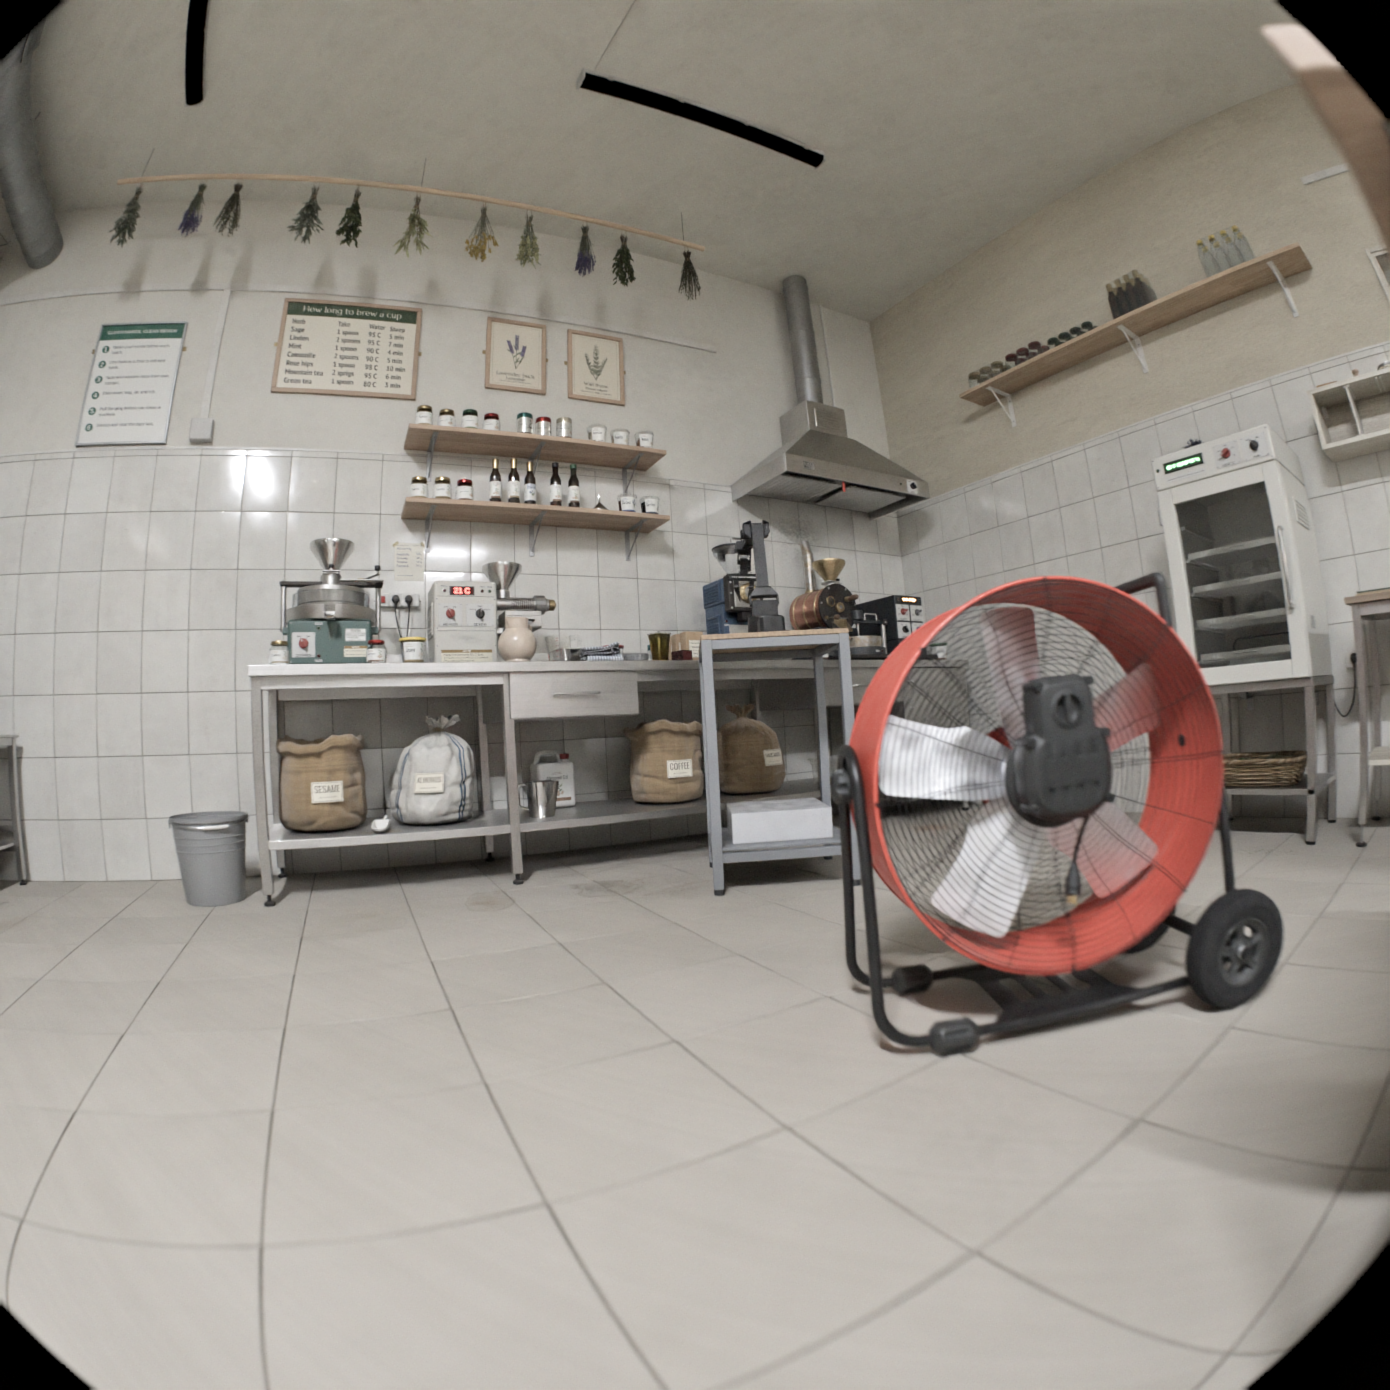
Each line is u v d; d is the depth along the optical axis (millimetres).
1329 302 1674
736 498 3573
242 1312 393
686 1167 726
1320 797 1960
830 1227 587
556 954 1600
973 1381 330
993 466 3464
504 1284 512
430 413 2721
